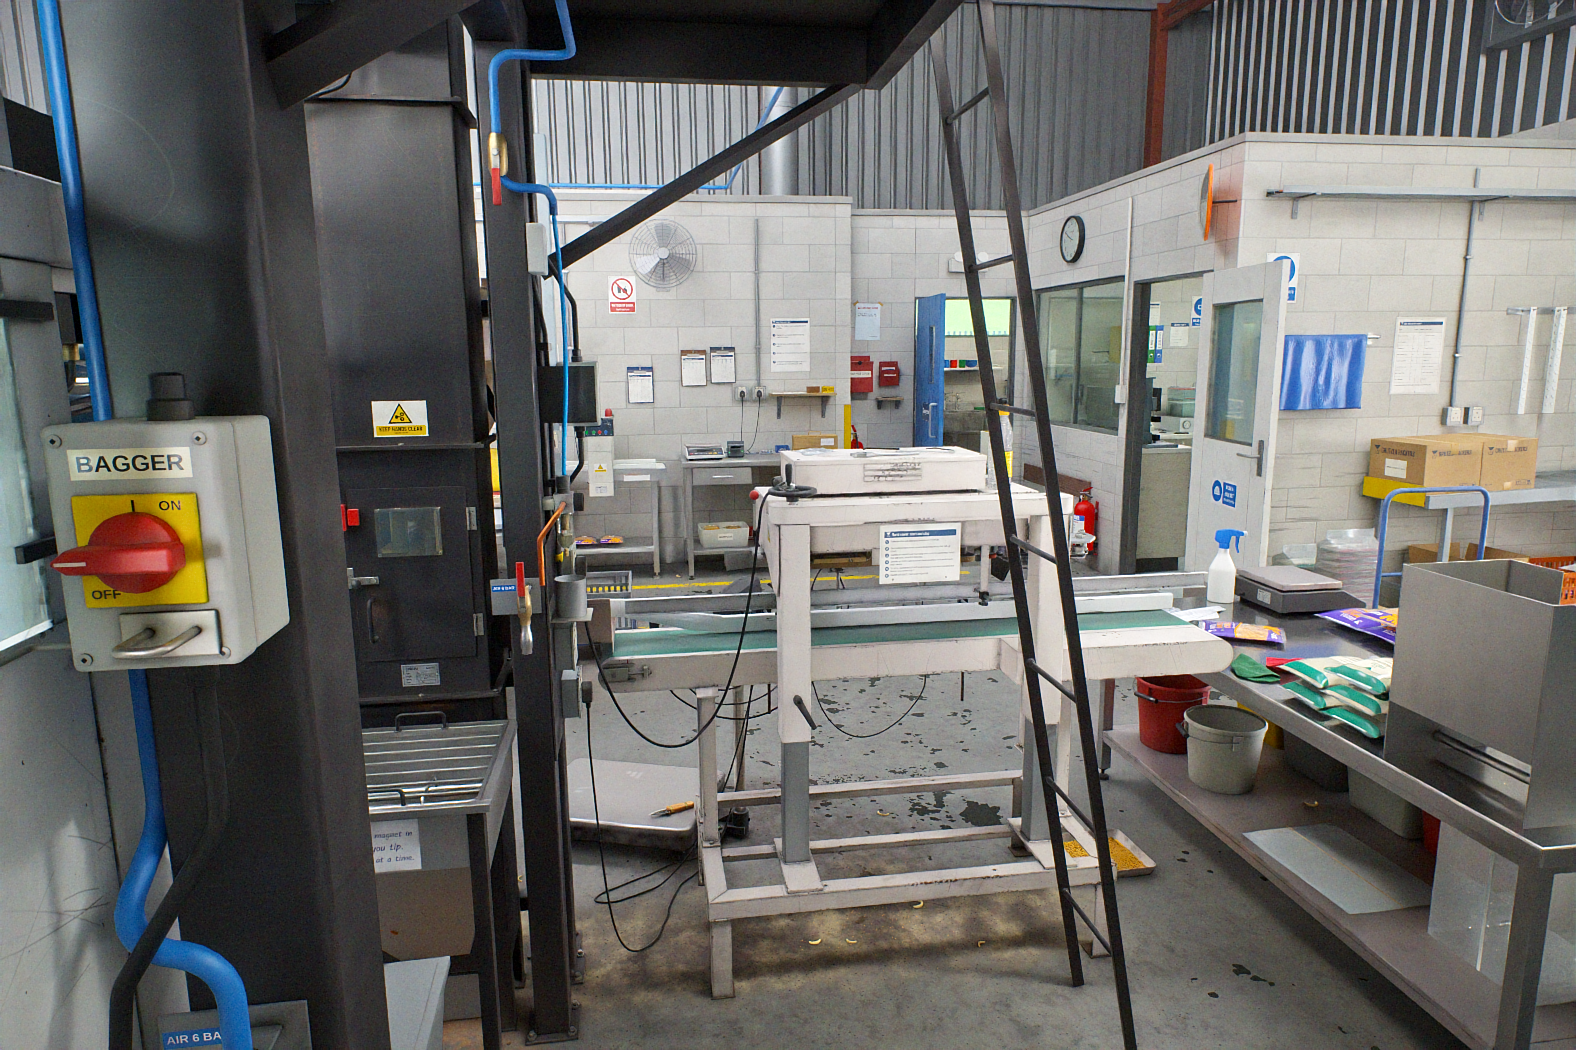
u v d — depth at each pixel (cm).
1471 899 230.1
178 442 55.7
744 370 717.5
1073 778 359.0
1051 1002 236.2
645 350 704.2
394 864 174.0
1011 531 217.8
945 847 310.3
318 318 72.6
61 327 70.3
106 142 60.4
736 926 268.8
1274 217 517.3
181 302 62.6
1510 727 185.9
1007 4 1073.9
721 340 711.2
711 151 1053.9
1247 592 347.4
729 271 703.5
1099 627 278.6
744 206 697.1
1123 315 636.7
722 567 716.7
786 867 247.7
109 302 62.0
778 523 233.1
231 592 57.7
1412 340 541.7
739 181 1060.4
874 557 246.0
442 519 205.3
